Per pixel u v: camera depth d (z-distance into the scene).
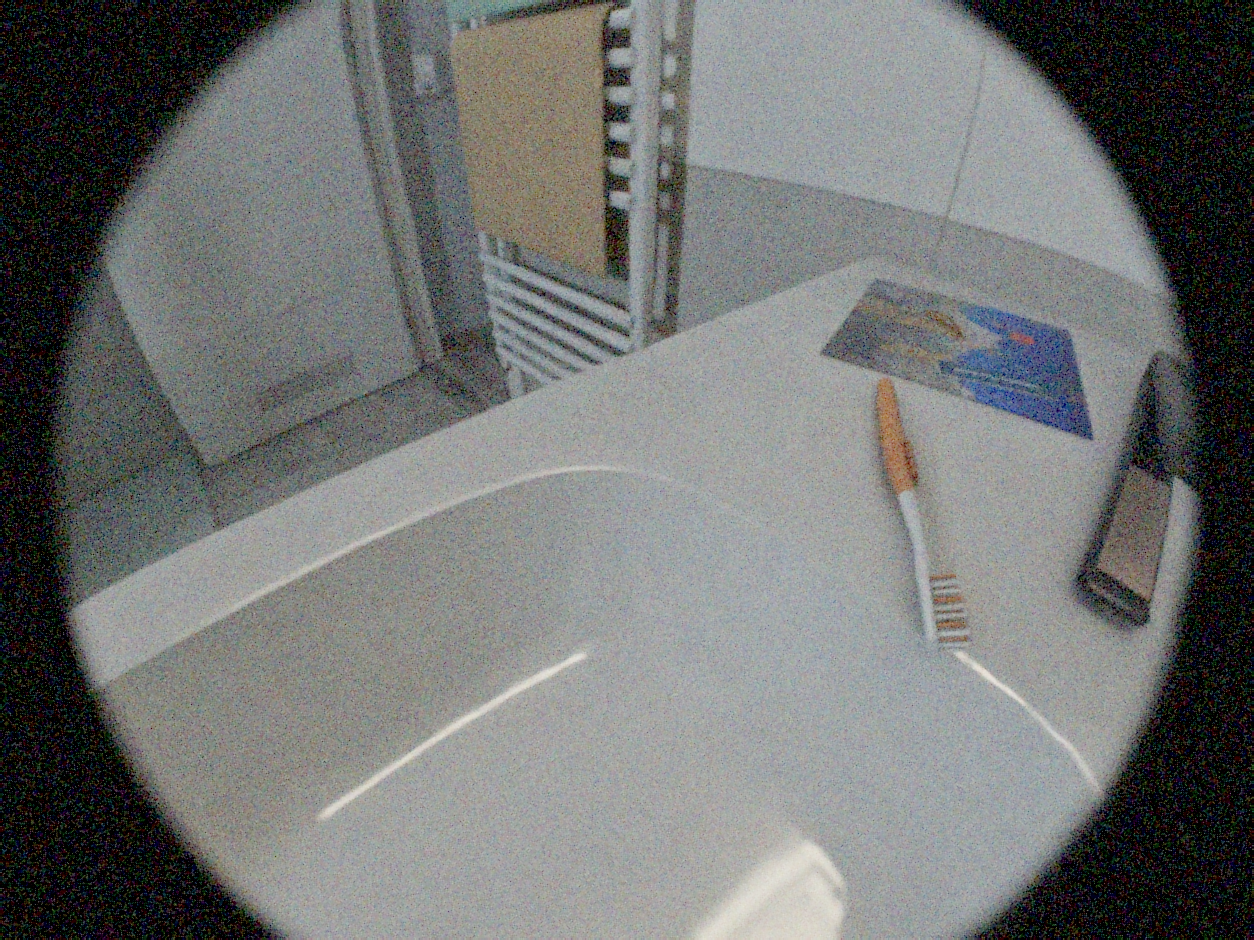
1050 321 0.403
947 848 0.180
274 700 0.210
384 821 0.224
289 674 0.211
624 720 0.264
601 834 0.225
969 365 0.329
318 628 0.213
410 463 0.250
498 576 0.265
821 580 0.205
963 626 0.159
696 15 0.550
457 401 1.882
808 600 0.213
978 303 0.426
